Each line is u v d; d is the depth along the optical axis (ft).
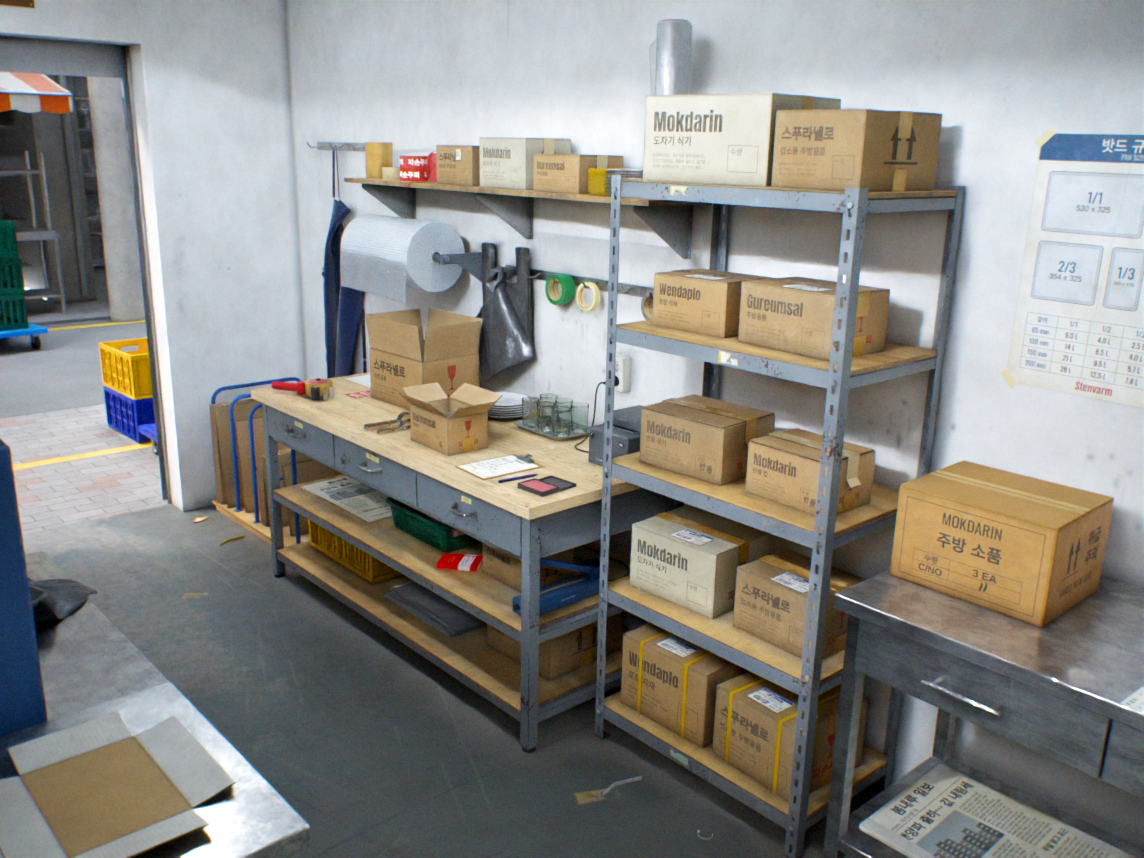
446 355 12.552
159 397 16.531
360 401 13.110
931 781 8.648
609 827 9.181
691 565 9.521
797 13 9.142
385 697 11.245
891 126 7.571
